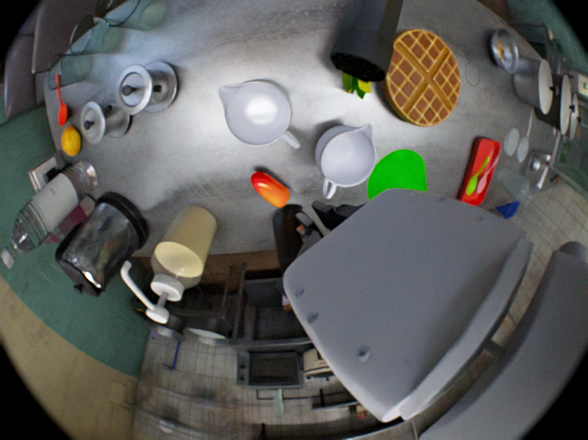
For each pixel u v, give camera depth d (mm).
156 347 1360
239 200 373
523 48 148
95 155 274
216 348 1458
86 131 187
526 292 888
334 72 257
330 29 217
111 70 192
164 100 244
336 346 52
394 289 56
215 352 1420
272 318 1753
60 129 210
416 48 202
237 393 1084
